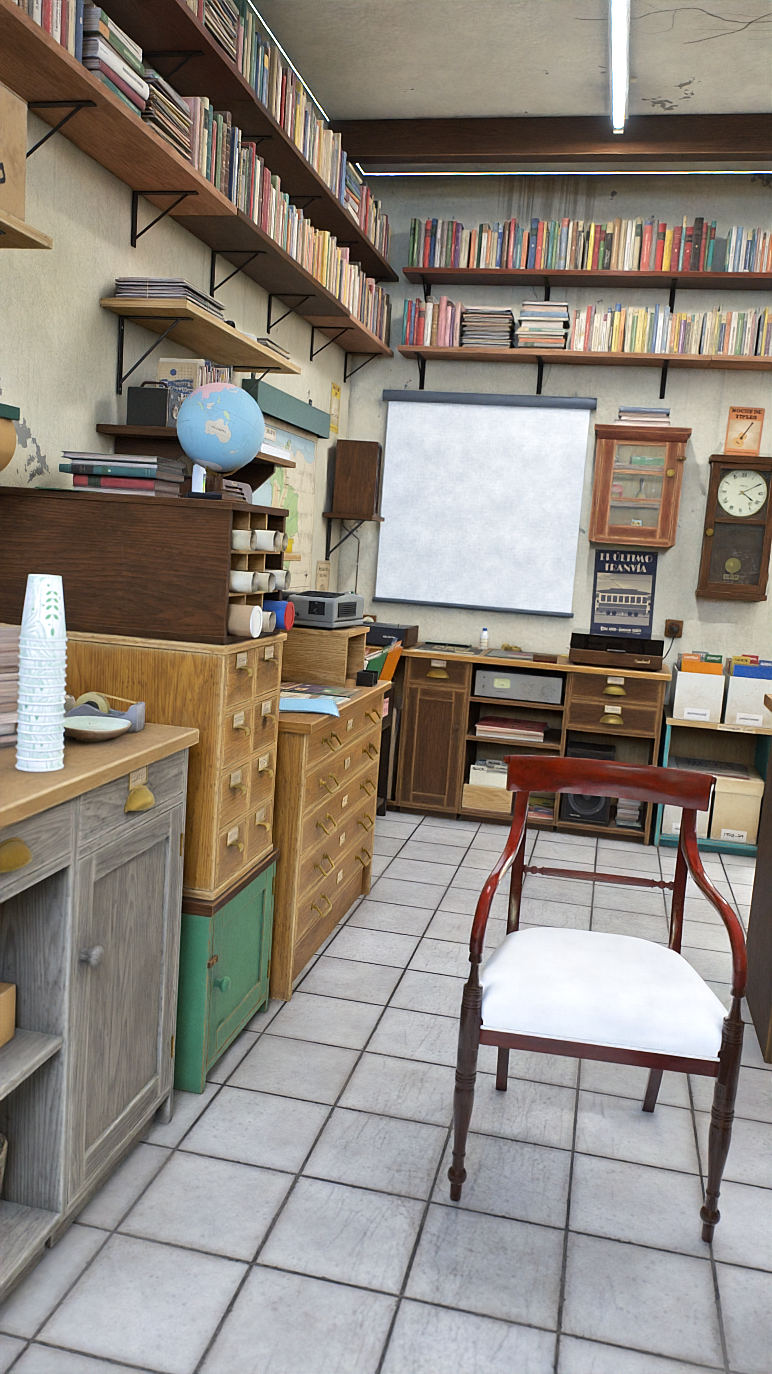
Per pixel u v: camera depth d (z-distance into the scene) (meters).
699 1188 2.232
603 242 4.871
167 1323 1.748
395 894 3.961
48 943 1.807
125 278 2.861
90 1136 1.970
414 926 3.644
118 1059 2.059
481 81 4.139
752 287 4.886
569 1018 2.025
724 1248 2.042
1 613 2.470
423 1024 2.904
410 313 5.103
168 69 3.003
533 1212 2.111
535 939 2.292
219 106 3.239
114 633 2.411
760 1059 2.840
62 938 1.799
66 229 2.647
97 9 2.333
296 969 3.140
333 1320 1.781
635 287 5.036
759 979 3.028
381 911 3.768
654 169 4.938
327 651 3.575
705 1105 2.577
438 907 3.852
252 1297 1.821
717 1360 1.753
